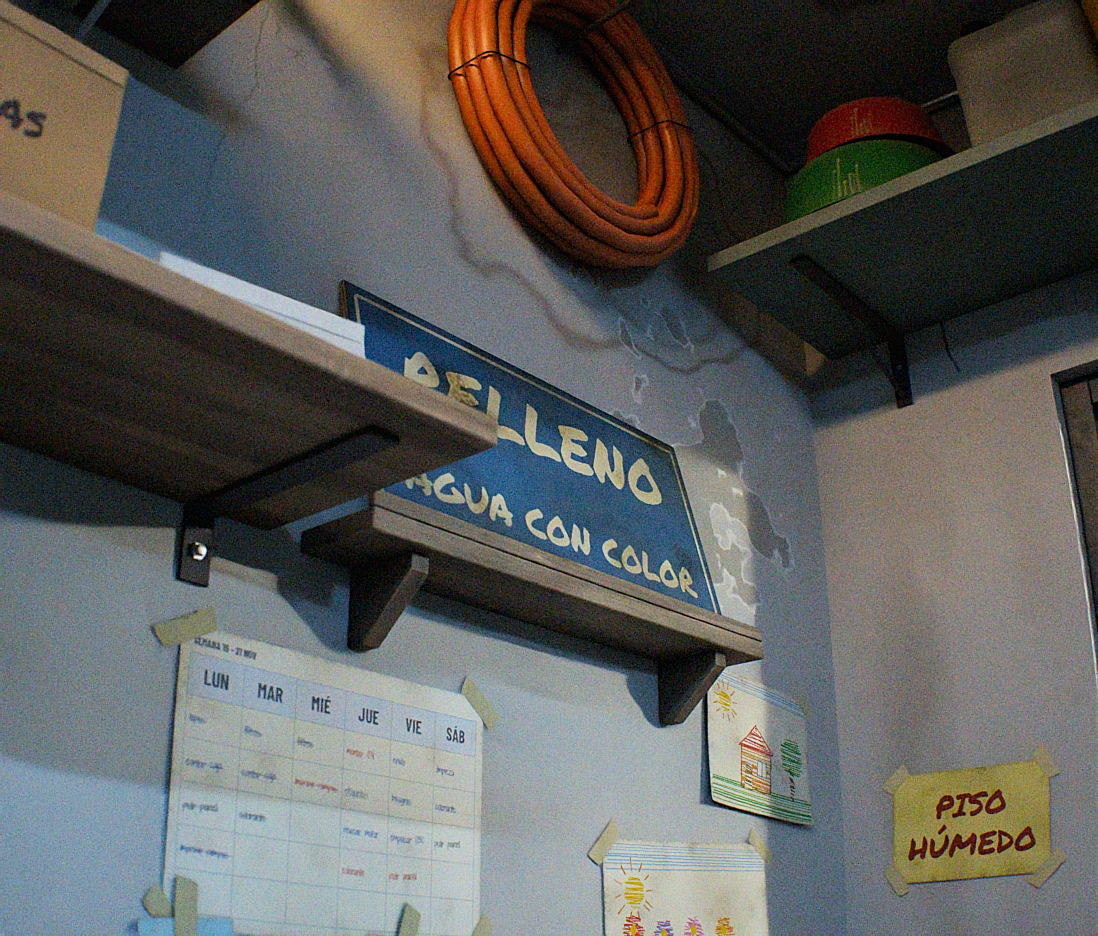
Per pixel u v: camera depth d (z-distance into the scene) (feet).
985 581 4.662
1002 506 4.706
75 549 2.573
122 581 2.644
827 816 4.674
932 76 5.487
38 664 2.428
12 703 2.356
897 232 4.510
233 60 3.321
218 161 3.186
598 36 4.644
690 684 3.958
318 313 2.587
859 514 5.147
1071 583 4.410
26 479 2.523
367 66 3.763
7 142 1.901
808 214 4.542
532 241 4.181
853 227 4.488
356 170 3.597
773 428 5.146
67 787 2.396
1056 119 3.910
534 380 3.939
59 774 2.391
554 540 3.559
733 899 4.036
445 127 3.984
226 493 2.719
